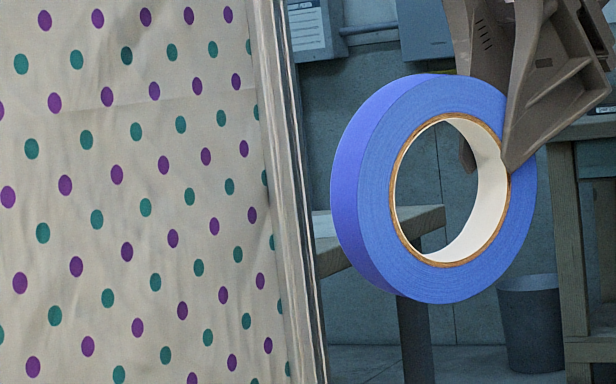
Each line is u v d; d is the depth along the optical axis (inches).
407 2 174.99
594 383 150.75
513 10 26.43
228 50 42.97
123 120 37.55
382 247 23.80
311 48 182.38
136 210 37.87
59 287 34.50
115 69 37.34
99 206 36.30
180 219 39.88
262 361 43.71
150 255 38.35
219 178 42.01
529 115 25.25
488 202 25.85
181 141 40.18
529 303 158.71
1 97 32.86
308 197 44.99
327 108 188.66
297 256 44.39
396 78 182.13
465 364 170.48
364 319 190.38
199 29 41.46
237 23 43.58
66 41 35.38
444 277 24.72
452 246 25.75
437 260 24.71
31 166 33.78
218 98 42.24
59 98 34.98
